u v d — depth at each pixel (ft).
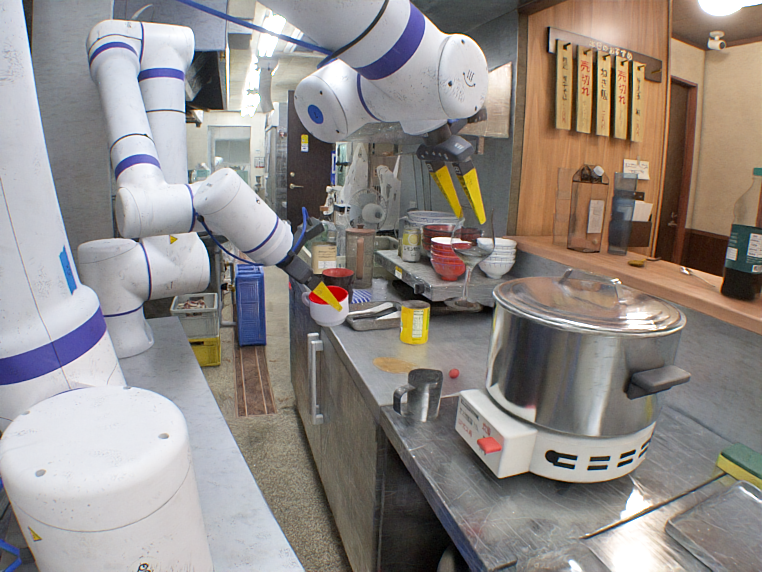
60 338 1.224
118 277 3.479
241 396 8.235
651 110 5.126
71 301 1.308
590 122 4.768
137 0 7.104
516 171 4.783
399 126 4.494
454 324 4.537
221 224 2.656
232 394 8.258
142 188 2.666
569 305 2.044
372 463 3.190
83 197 4.266
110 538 0.860
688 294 2.697
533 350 2.013
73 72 3.909
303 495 5.688
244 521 1.940
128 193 2.586
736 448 2.118
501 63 4.739
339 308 3.343
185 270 3.863
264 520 1.959
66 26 3.756
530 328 2.015
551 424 1.996
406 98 1.679
